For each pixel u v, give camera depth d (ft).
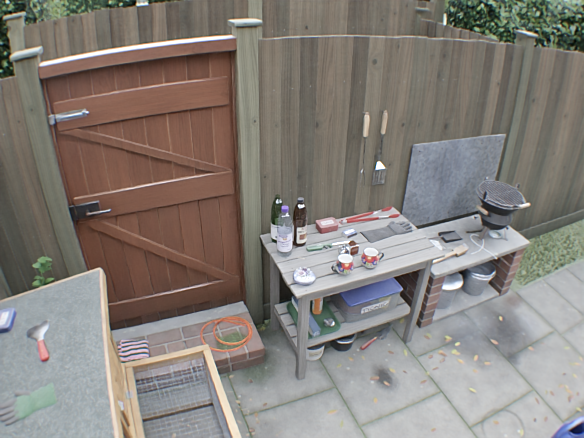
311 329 7.860
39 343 4.359
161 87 6.157
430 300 8.691
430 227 9.624
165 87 6.181
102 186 6.665
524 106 9.058
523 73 8.401
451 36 9.700
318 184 8.027
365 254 7.049
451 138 8.689
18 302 5.056
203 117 6.735
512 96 8.719
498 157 9.422
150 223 7.349
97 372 4.049
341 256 7.067
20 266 6.575
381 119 7.793
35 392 3.831
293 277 6.847
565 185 11.468
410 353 8.562
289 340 8.128
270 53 6.394
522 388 7.553
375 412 7.369
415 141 8.372
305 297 6.860
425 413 7.284
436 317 9.265
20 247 6.390
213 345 8.090
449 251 8.847
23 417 3.562
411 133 8.200
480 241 9.158
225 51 6.215
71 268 6.889
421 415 7.253
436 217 9.615
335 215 8.553
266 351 8.649
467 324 9.201
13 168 5.718
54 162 5.893
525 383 7.650
